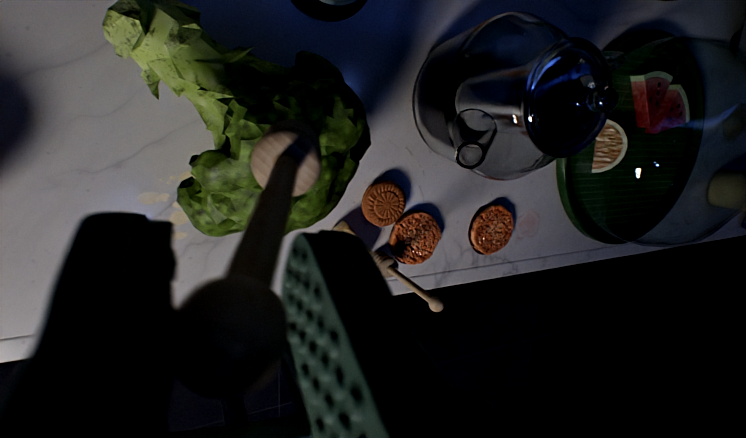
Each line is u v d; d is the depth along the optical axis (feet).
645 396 8.221
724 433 7.177
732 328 7.615
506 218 1.513
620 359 7.518
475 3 1.293
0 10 0.833
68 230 0.968
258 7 1.033
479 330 5.782
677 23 1.722
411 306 5.166
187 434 1.325
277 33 1.066
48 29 0.871
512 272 1.636
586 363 7.084
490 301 5.745
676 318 8.049
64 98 0.909
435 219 1.416
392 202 1.271
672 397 7.836
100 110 0.942
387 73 1.220
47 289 0.976
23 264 0.945
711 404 7.255
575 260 1.786
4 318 0.953
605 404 7.647
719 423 7.251
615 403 7.791
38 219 0.938
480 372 5.987
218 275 1.141
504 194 1.525
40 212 0.937
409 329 0.171
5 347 0.967
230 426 1.394
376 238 1.332
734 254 7.503
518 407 6.553
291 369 1.815
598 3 1.511
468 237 1.488
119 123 0.963
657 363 8.129
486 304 5.725
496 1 1.324
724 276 8.501
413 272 1.427
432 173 1.368
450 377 5.746
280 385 4.621
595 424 7.655
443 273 1.487
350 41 1.152
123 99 0.956
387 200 1.261
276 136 0.375
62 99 0.908
